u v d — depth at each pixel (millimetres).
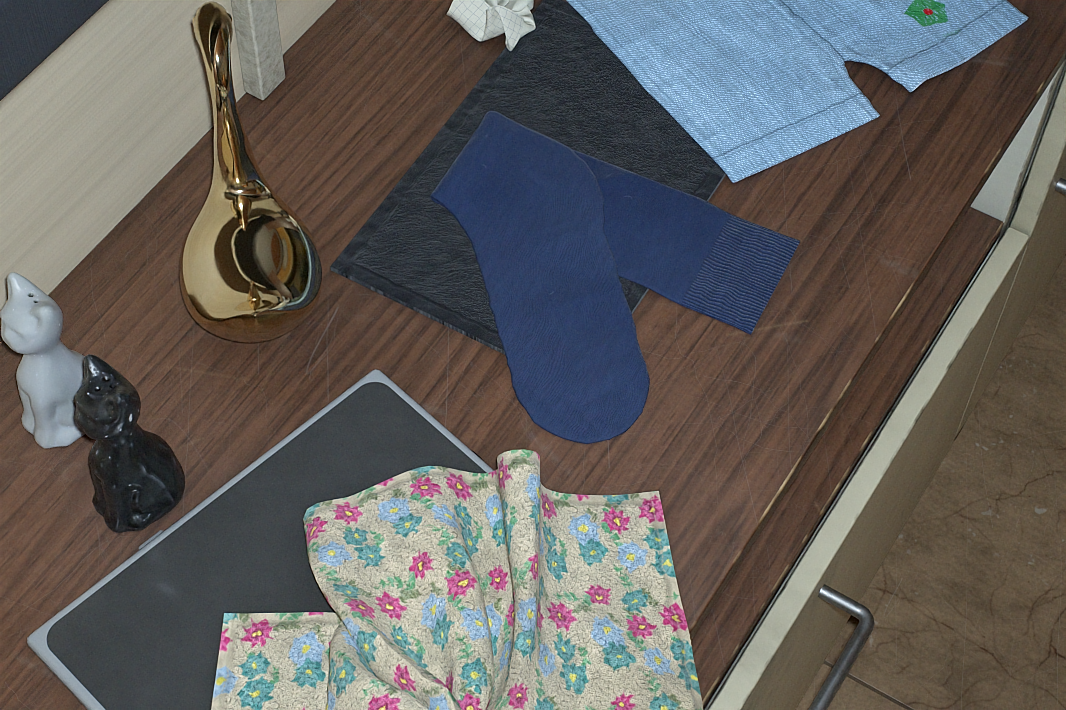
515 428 1074
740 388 1093
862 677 1603
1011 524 1691
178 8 1109
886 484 1323
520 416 1079
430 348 1105
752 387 1094
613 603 1003
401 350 1104
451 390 1088
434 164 1180
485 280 1127
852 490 1275
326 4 1264
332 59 1235
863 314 1125
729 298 1127
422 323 1115
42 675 982
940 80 1234
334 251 1145
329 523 1004
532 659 945
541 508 1012
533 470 983
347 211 1163
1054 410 1762
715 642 1197
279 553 1015
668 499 1050
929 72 1224
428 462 1050
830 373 1100
